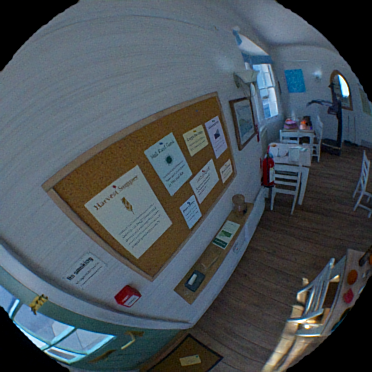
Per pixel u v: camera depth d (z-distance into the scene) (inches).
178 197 23.16
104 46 10.33
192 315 40.37
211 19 21.06
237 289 49.82
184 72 19.62
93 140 13.18
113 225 15.91
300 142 115.19
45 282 9.51
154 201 19.69
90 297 14.67
